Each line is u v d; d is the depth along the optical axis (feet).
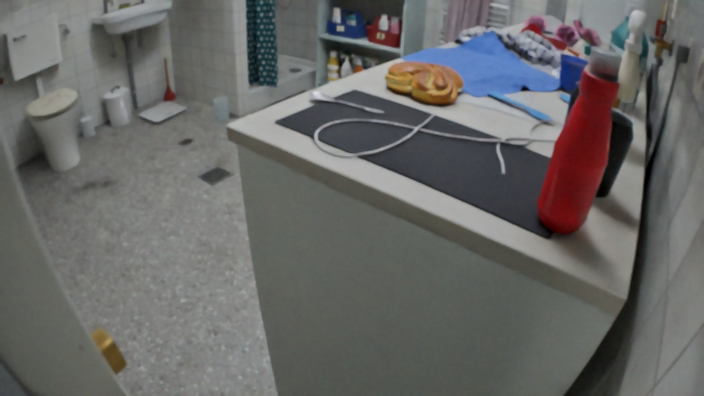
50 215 6.076
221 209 6.518
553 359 1.550
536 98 2.808
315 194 1.962
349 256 2.018
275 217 2.245
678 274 1.191
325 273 2.201
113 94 8.590
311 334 2.610
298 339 2.755
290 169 1.992
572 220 1.439
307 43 11.546
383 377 2.352
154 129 8.870
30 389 0.341
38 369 0.351
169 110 9.578
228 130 2.159
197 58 9.505
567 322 1.437
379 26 9.197
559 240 1.496
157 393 3.808
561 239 1.501
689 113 1.787
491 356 1.756
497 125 2.328
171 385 3.921
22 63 6.338
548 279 1.415
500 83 2.961
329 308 2.336
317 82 10.751
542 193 1.509
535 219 1.582
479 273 1.596
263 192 2.210
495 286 1.576
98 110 8.954
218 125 9.048
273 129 2.123
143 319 4.597
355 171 1.817
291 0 10.890
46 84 7.409
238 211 6.500
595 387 1.719
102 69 8.591
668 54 3.376
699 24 1.822
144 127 8.963
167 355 4.229
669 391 0.806
